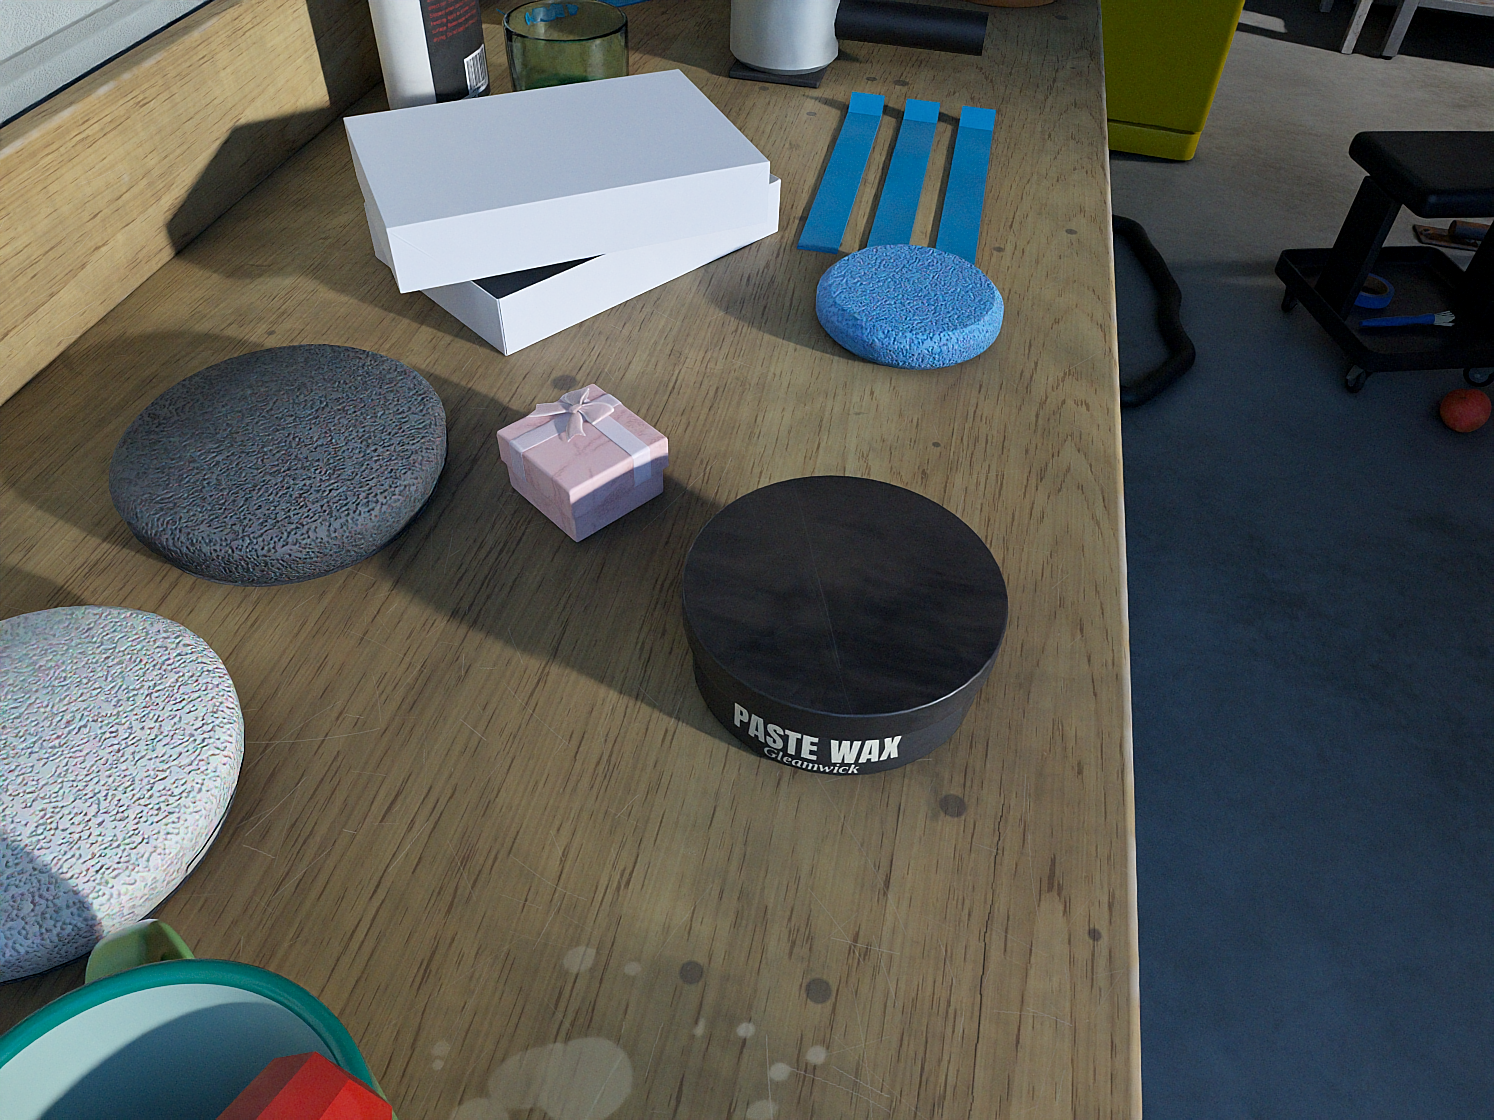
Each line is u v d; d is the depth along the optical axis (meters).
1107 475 0.494
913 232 0.647
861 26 0.779
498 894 0.340
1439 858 1.363
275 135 0.670
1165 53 2.588
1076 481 0.491
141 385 0.518
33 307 0.510
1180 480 1.872
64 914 0.300
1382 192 1.898
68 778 0.330
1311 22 3.591
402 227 0.499
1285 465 1.912
